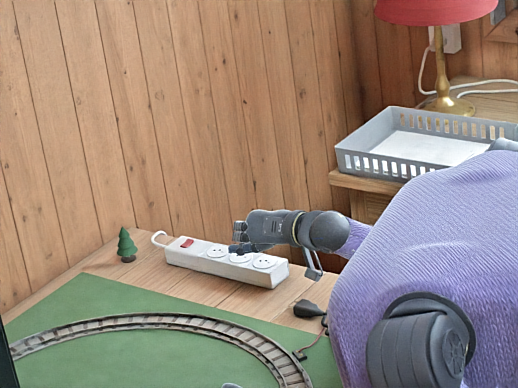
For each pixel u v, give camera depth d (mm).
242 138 3035
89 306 2430
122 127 2667
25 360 2274
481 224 1587
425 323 1421
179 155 2844
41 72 2440
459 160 2713
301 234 2145
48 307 2447
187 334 2288
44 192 2501
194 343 2256
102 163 2633
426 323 1421
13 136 2404
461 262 1502
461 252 1522
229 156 3003
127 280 2512
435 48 2933
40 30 2418
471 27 3152
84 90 2551
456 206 1662
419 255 1541
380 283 1533
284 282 2421
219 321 2303
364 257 1608
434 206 1684
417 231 1626
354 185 2748
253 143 3077
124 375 2188
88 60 2546
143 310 2389
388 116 2921
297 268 2465
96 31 2551
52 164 2508
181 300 2406
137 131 2710
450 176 1759
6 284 2452
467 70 3217
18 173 2432
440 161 2721
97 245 2661
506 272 1460
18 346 2316
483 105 3021
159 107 2758
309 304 2291
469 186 1711
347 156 2794
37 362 2263
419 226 1639
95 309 2416
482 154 1794
